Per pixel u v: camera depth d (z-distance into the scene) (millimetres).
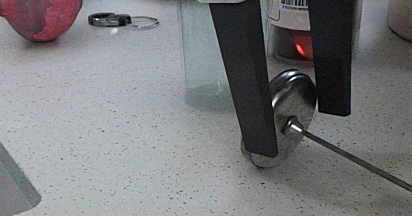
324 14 320
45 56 544
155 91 452
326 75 329
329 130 376
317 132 375
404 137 362
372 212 294
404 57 486
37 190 334
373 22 577
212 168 342
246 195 315
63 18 555
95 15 637
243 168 340
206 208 306
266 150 300
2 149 392
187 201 313
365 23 575
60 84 478
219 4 280
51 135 394
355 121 386
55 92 463
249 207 304
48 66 519
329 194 311
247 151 311
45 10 545
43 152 373
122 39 577
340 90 325
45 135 395
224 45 289
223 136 378
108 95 451
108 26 618
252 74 283
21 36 607
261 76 284
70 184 336
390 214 292
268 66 486
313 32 329
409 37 514
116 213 307
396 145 354
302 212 298
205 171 340
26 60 537
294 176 329
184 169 343
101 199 320
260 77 284
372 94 423
